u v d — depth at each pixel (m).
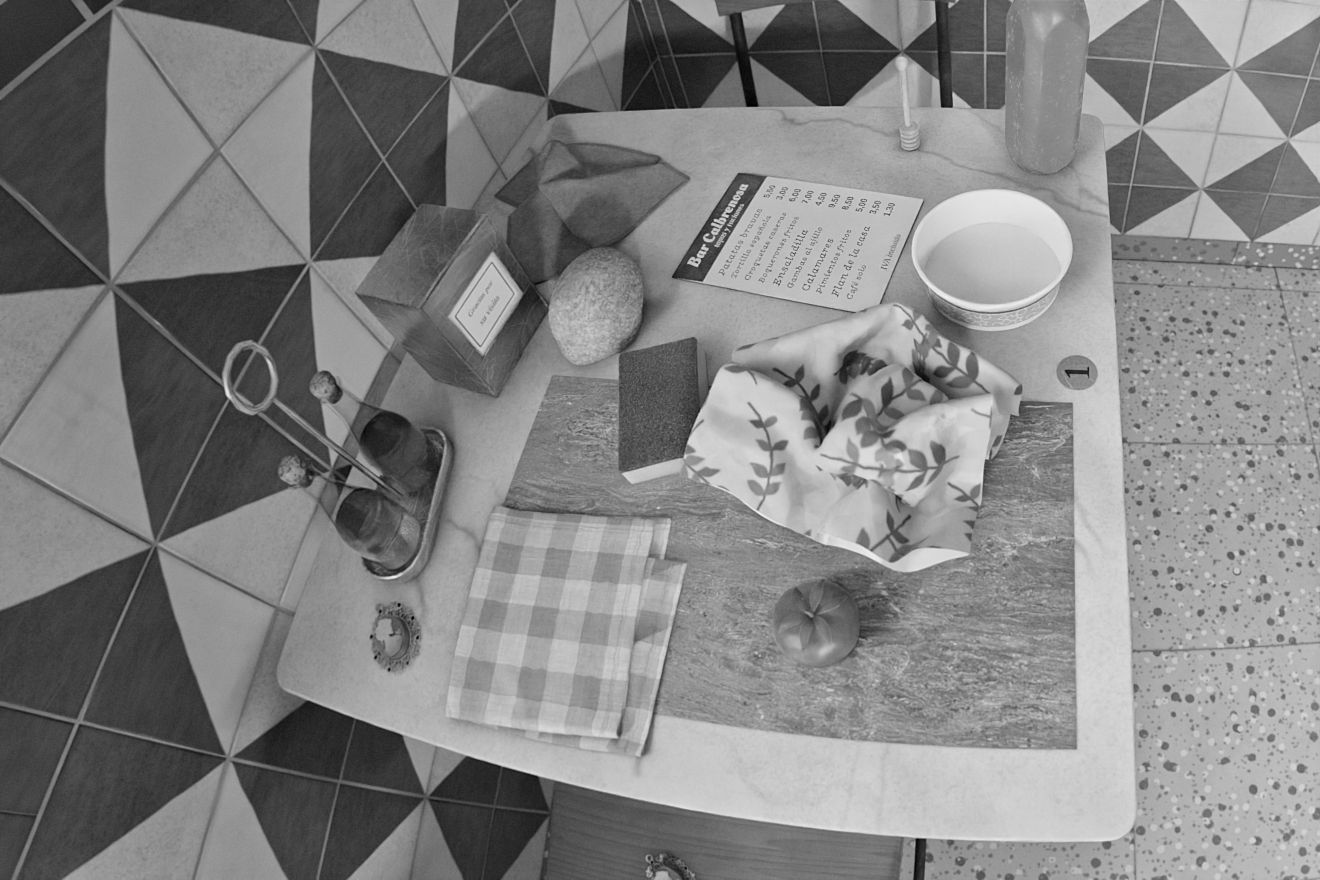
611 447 0.519
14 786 0.169
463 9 0.678
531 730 0.380
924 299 0.634
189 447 0.355
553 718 0.384
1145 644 1.160
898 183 0.722
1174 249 1.656
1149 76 1.288
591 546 0.465
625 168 0.713
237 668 0.372
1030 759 0.417
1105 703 0.442
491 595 0.428
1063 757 0.419
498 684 0.391
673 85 1.261
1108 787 0.409
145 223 0.312
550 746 0.379
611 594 0.446
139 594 0.291
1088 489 0.537
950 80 1.166
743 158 0.734
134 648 0.278
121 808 0.235
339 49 0.499
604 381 0.555
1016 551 0.502
